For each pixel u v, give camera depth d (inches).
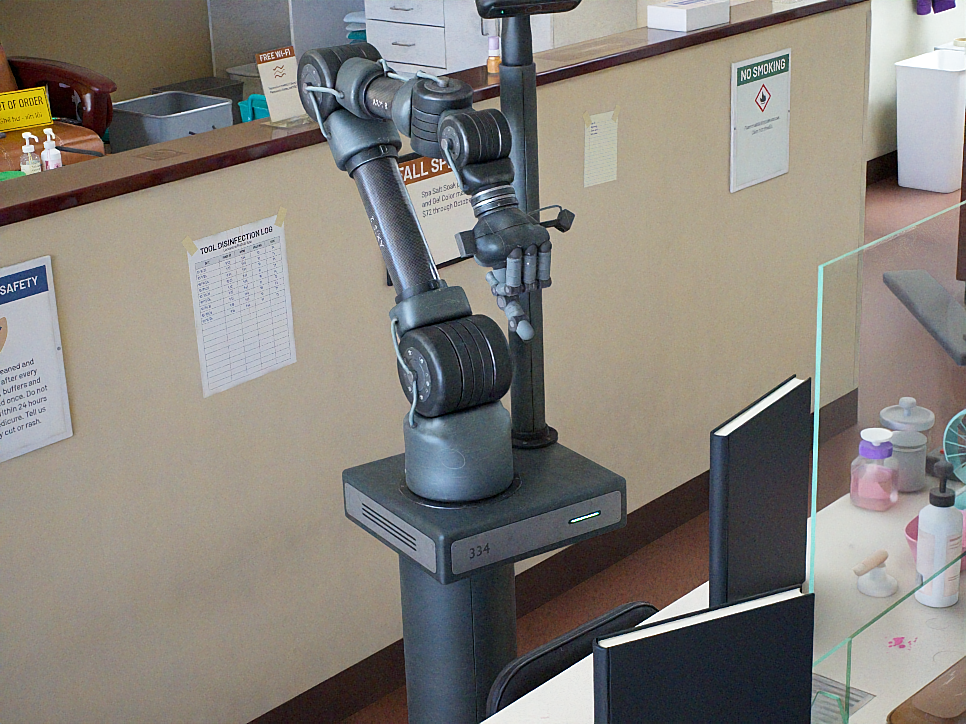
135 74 300.76
